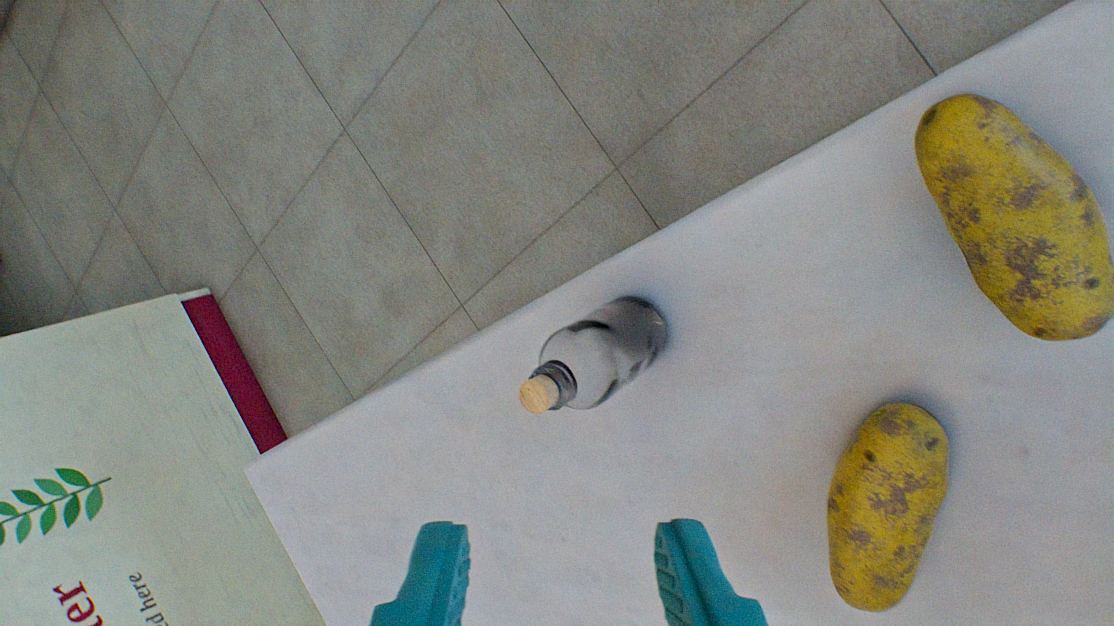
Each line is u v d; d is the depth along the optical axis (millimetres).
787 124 1026
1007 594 315
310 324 1691
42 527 1374
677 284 355
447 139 1337
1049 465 292
